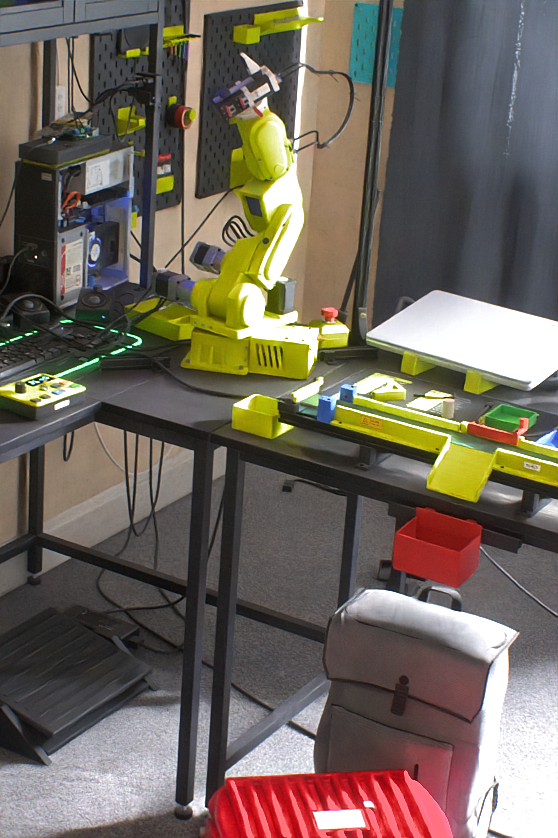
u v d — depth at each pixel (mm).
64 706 3378
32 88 3623
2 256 3670
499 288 4422
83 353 3167
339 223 4725
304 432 2919
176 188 4151
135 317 3328
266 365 3184
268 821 2749
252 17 4259
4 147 3591
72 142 3387
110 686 3469
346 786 2858
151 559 4159
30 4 3092
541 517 2655
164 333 3328
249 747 3194
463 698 2951
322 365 3245
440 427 2780
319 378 2886
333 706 3050
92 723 3426
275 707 3555
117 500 4252
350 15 4540
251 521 4402
